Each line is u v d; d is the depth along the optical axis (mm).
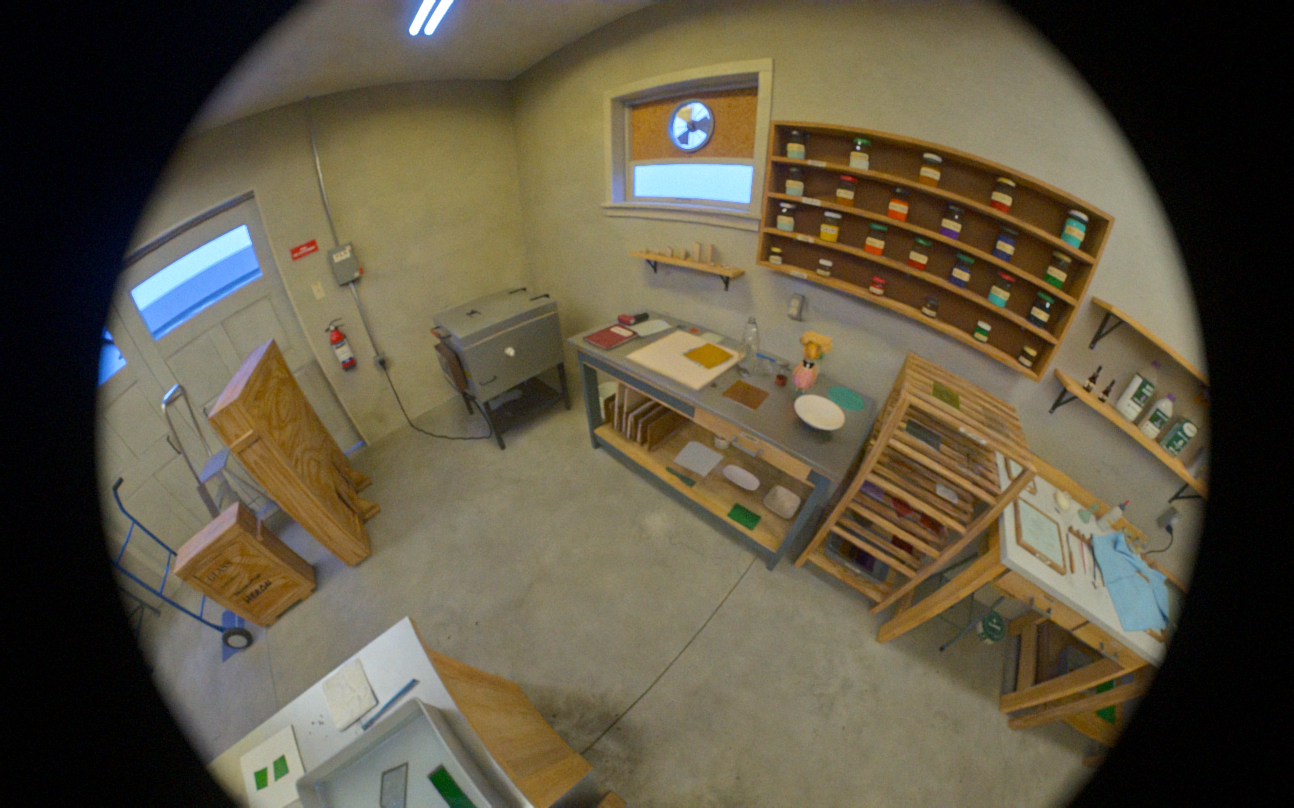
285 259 1074
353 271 1448
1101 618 312
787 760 817
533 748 619
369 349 1840
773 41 653
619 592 1420
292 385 1316
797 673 1096
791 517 1537
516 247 2406
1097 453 543
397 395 2180
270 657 789
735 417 1134
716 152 1231
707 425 1268
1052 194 362
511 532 1642
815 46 588
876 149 723
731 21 664
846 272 1076
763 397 1231
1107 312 383
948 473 770
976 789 469
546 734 803
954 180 603
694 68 889
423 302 2030
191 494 909
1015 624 956
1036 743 478
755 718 969
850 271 1062
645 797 742
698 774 810
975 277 724
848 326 1194
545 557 1543
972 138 476
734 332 1623
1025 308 628
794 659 1146
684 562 1543
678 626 1297
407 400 2271
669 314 1857
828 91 688
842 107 700
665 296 1803
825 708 959
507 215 2182
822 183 933
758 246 1178
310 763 239
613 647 1220
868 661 1082
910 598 1110
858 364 1245
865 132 655
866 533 1188
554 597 1384
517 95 1536
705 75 890
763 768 806
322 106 731
